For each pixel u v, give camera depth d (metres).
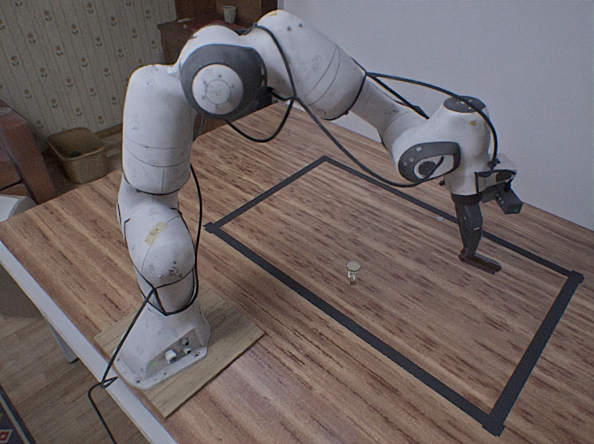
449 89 1.499
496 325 1.102
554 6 1.189
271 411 0.917
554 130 1.336
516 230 1.391
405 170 0.793
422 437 0.883
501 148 1.474
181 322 0.940
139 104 0.651
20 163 2.164
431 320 1.110
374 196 1.514
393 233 1.366
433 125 0.767
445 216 1.437
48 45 2.684
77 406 1.658
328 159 1.693
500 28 1.303
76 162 2.656
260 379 0.973
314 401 0.937
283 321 1.096
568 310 1.145
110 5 2.840
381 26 1.558
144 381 0.944
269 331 1.072
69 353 1.753
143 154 0.687
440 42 1.444
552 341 1.069
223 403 0.928
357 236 1.351
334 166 1.656
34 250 1.270
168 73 0.654
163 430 0.885
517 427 0.904
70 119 2.989
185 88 0.596
